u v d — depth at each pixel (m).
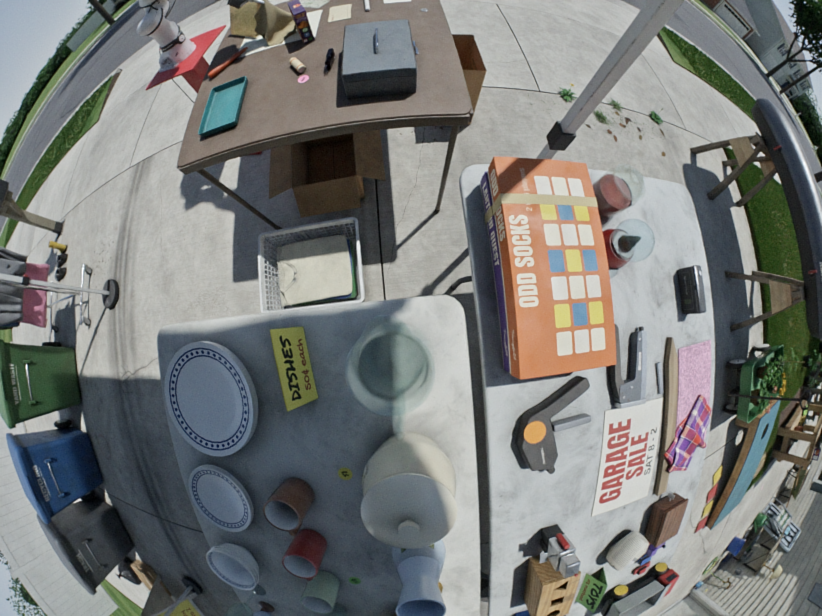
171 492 1.208
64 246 1.211
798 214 0.541
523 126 1.355
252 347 0.543
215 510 0.503
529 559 0.524
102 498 1.157
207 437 0.502
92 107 1.306
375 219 1.311
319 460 0.535
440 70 0.610
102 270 1.262
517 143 1.348
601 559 0.532
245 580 0.458
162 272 1.274
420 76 0.608
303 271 1.167
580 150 1.358
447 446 0.543
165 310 1.265
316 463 0.535
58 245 1.125
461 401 0.547
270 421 0.537
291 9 0.482
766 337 1.316
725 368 1.323
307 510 0.479
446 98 0.605
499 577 0.527
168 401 0.494
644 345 0.537
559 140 0.509
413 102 0.603
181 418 0.498
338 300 1.286
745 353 1.335
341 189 1.116
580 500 0.541
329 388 0.543
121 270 1.267
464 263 1.310
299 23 0.521
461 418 0.546
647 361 0.560
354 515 0.530
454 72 0.611
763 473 1.237
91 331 1.238
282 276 1.168
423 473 0.376
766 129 0.561
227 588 1.173
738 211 1.394
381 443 0.540
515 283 0.449
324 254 1.169
